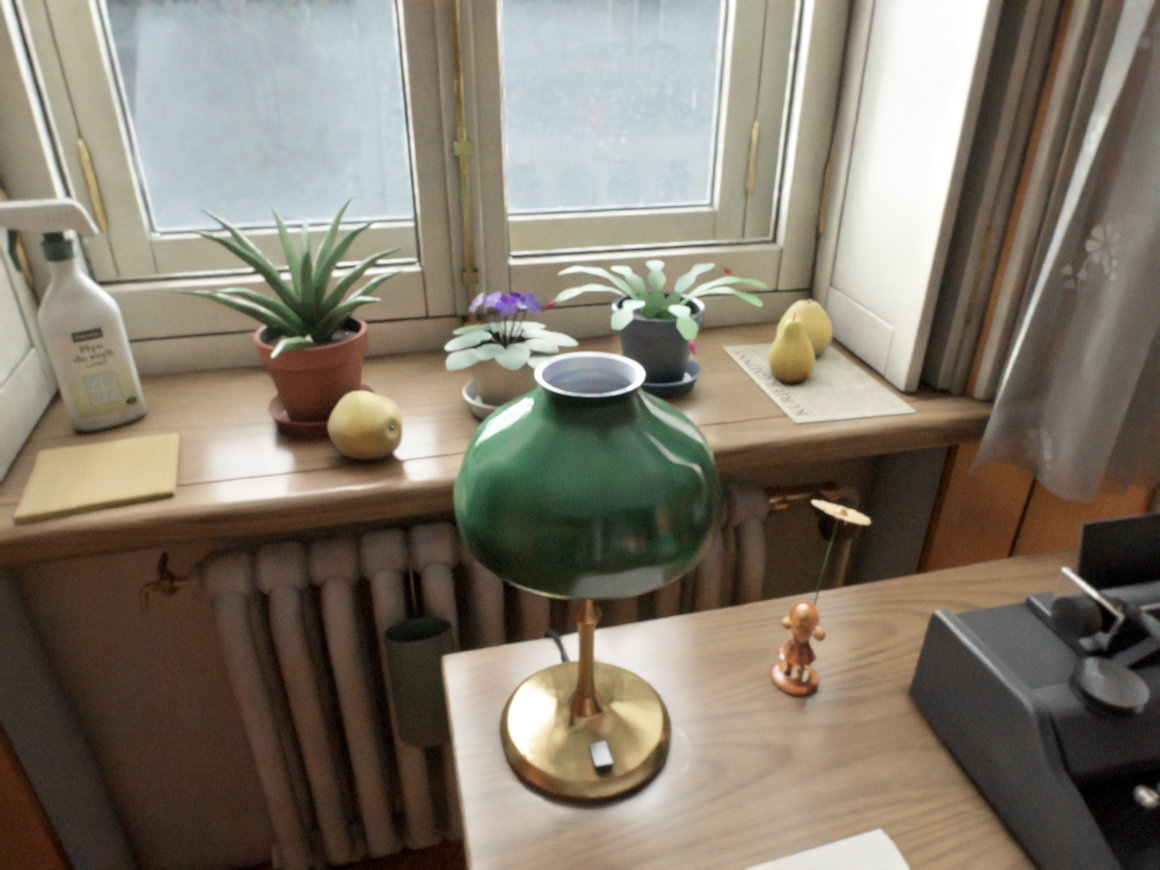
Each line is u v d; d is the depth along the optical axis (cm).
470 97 96.7
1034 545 115.1
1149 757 54.2
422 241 104.7
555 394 49.2
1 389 82.5
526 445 49.2
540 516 47.1
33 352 92.5
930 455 107.8
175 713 110.3
